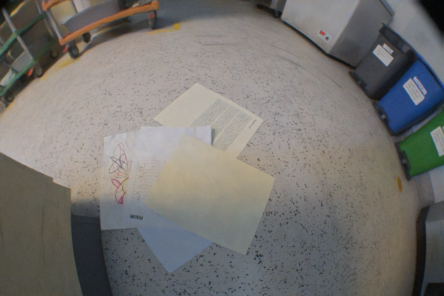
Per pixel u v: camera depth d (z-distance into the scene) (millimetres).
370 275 269
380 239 321
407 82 288
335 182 388
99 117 406
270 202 352
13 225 65
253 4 1523
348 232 332
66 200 195
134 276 264
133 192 333
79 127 388
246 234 322
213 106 442
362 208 363
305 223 338
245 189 359
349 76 751
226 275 286
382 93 617
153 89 458
